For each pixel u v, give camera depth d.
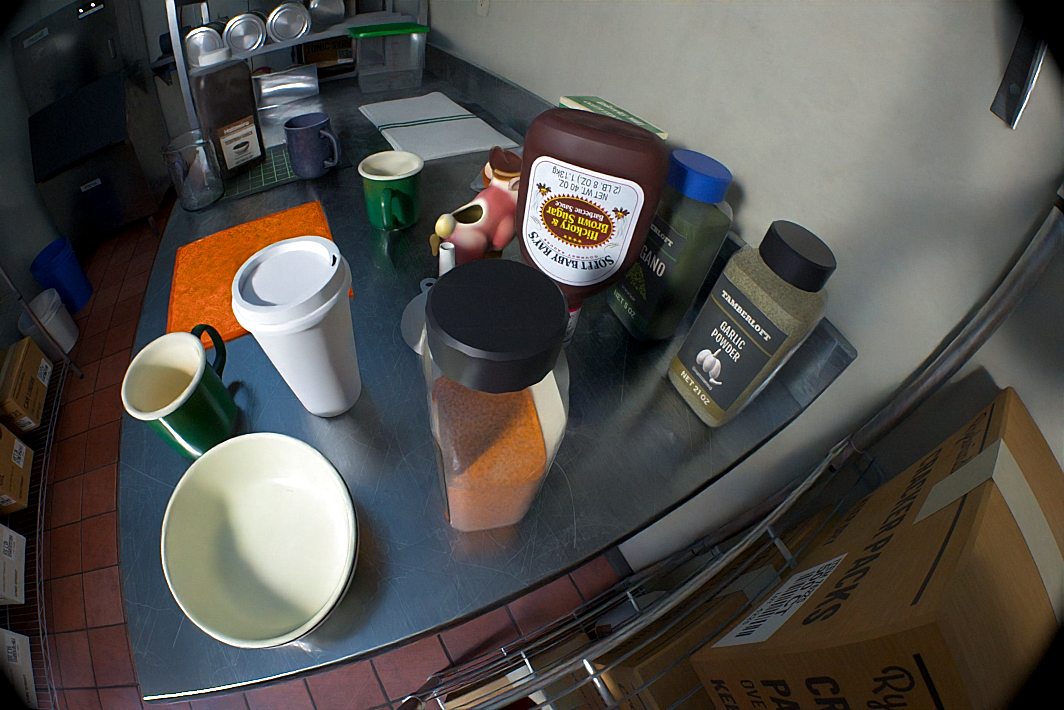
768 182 0.419
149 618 0.200
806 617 0.158
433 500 0.319
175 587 0.185
